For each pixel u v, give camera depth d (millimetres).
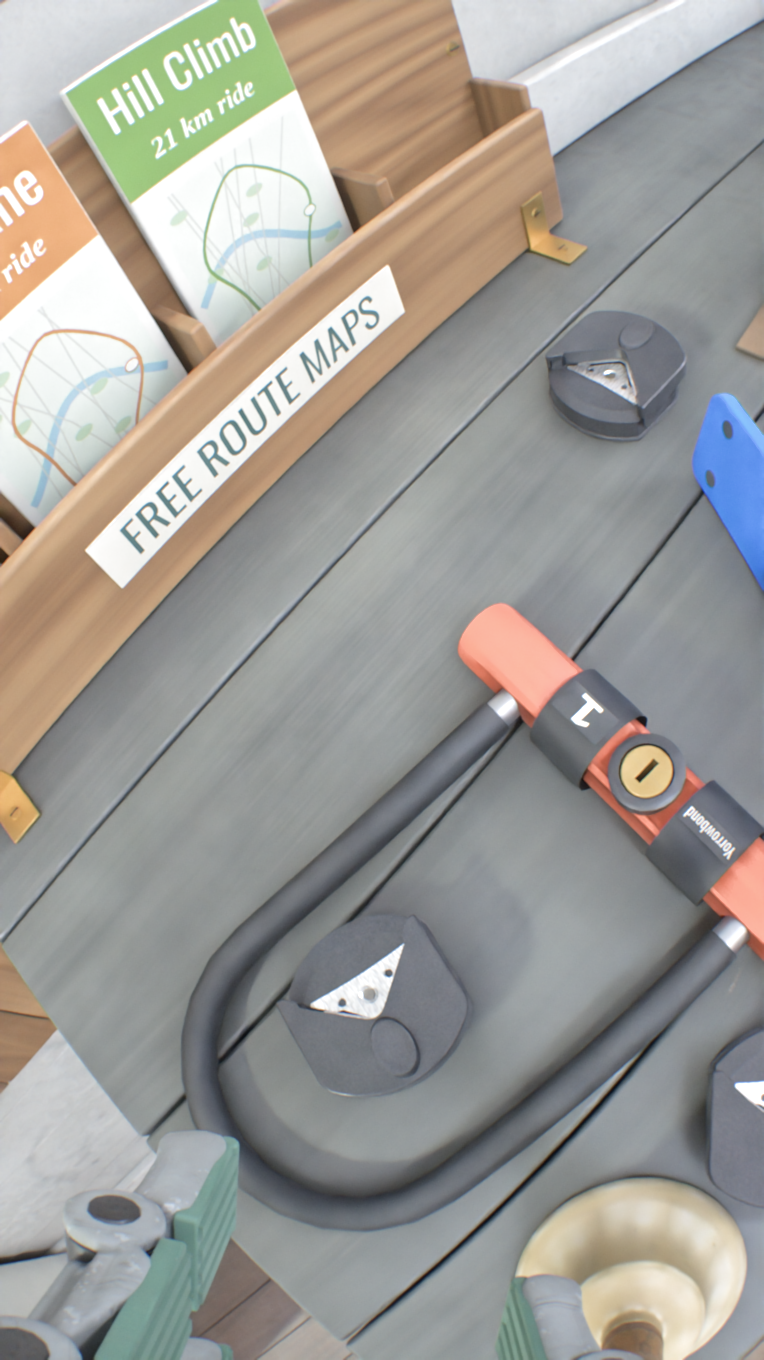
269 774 340
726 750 292
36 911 342
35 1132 738
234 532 403
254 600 381
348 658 354
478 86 382
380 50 333
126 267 322
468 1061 270
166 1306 75
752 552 313
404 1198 238
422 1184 240
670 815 258
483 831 306
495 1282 229
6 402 299
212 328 359
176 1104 290
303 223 358
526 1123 238
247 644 371
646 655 317
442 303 418
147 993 312
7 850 360
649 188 447
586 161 476
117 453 327
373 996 275
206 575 396
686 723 301
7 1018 565
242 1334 952
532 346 406
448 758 299
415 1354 221
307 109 331
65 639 359
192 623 385
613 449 364
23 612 333
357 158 372
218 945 313
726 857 243
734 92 488
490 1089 263
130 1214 91
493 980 280
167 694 372
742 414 295
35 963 331
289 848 324
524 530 358
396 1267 240
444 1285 233
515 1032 270
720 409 305
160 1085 293
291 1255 250
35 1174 793
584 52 437
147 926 325
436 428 397
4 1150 710
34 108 263
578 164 476
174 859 335
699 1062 247
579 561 344
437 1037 253
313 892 295
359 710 342
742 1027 247
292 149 325
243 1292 987
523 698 295
